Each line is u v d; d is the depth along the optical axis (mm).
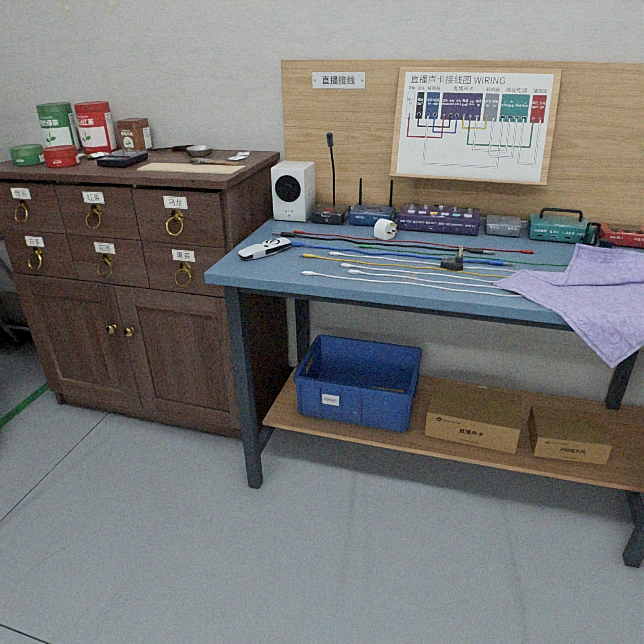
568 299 1117
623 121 1407
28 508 1636
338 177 1723
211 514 1615
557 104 1435
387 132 1608
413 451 1642
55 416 2052
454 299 1142
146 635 1274
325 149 1690
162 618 1314
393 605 1339
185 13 1620
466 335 1889
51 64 1836
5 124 2018
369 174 1688
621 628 1260
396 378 1930
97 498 1674
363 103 1586
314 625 1296
